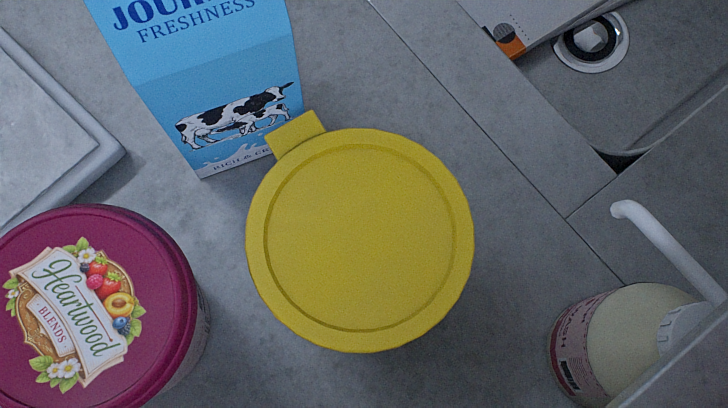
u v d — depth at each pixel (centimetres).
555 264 49.6
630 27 82.2
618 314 38.6
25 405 35.8
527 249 49.7
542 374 47.9
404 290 38.7
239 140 45.9
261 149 49.0
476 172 50.8
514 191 50.6
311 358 47.7
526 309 48.8
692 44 81.9
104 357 36.6
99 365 36.5
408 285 38.7
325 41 52.7
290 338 48.0
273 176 39.6
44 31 52.2
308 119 41.0
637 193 50.8
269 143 40.6
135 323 37.0
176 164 50.4
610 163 53.7
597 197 50.7
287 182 39.8
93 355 36.6
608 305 39.6
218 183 50.2
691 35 82.1
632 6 82.7
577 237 50.0
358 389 47.4
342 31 52.9
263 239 38.8
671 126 56.2
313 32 52.8
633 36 81.9
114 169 50.2
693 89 80.7
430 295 38.6
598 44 81.3
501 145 51.3
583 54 81.3
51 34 52.2
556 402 47.6
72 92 51.3
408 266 38.9
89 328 36.8
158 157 50.4
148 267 37.6
